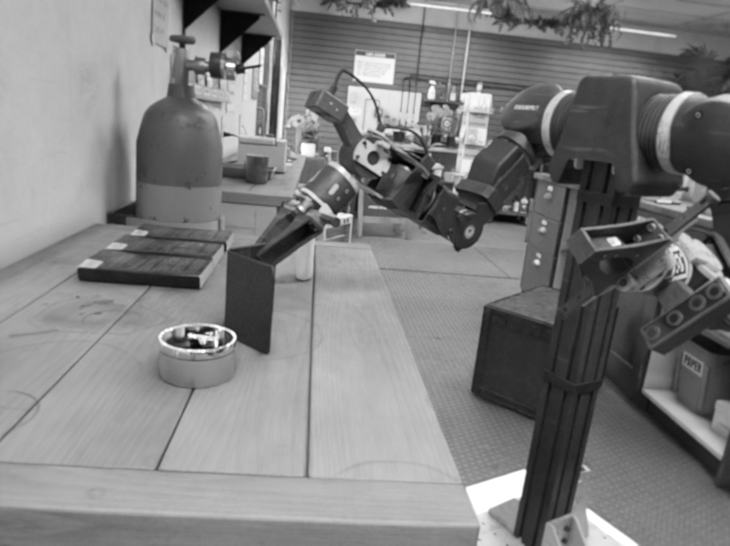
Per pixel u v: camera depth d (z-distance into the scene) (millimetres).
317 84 7553
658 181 774
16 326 676
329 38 7418
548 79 7726
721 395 2341
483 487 1154
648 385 2593
